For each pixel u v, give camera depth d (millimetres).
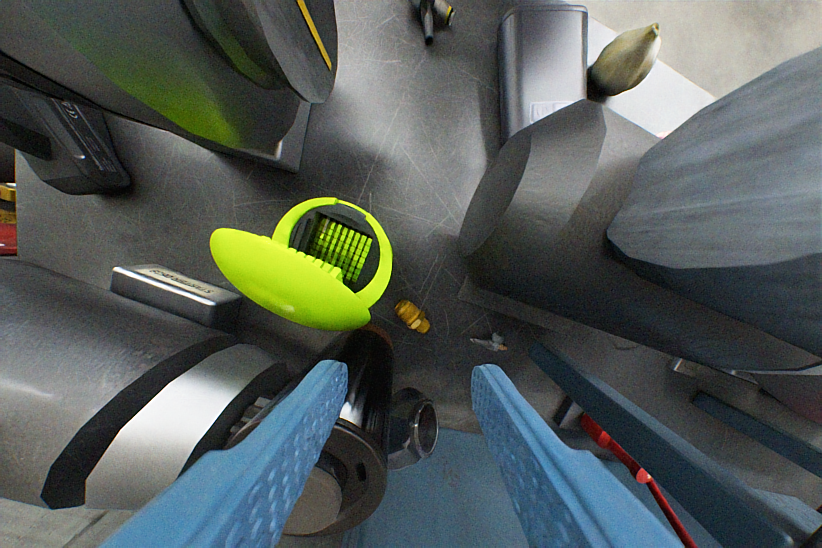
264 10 59
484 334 206
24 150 119
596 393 133
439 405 220
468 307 199
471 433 227
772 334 52
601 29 156
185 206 164
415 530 129
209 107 78
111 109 75
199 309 153
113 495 77
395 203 175
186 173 159
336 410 69
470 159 171
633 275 63
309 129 159
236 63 74
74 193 143
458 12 148
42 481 70
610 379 229
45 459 70
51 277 117
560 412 228
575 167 54
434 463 178
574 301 78
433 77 157
